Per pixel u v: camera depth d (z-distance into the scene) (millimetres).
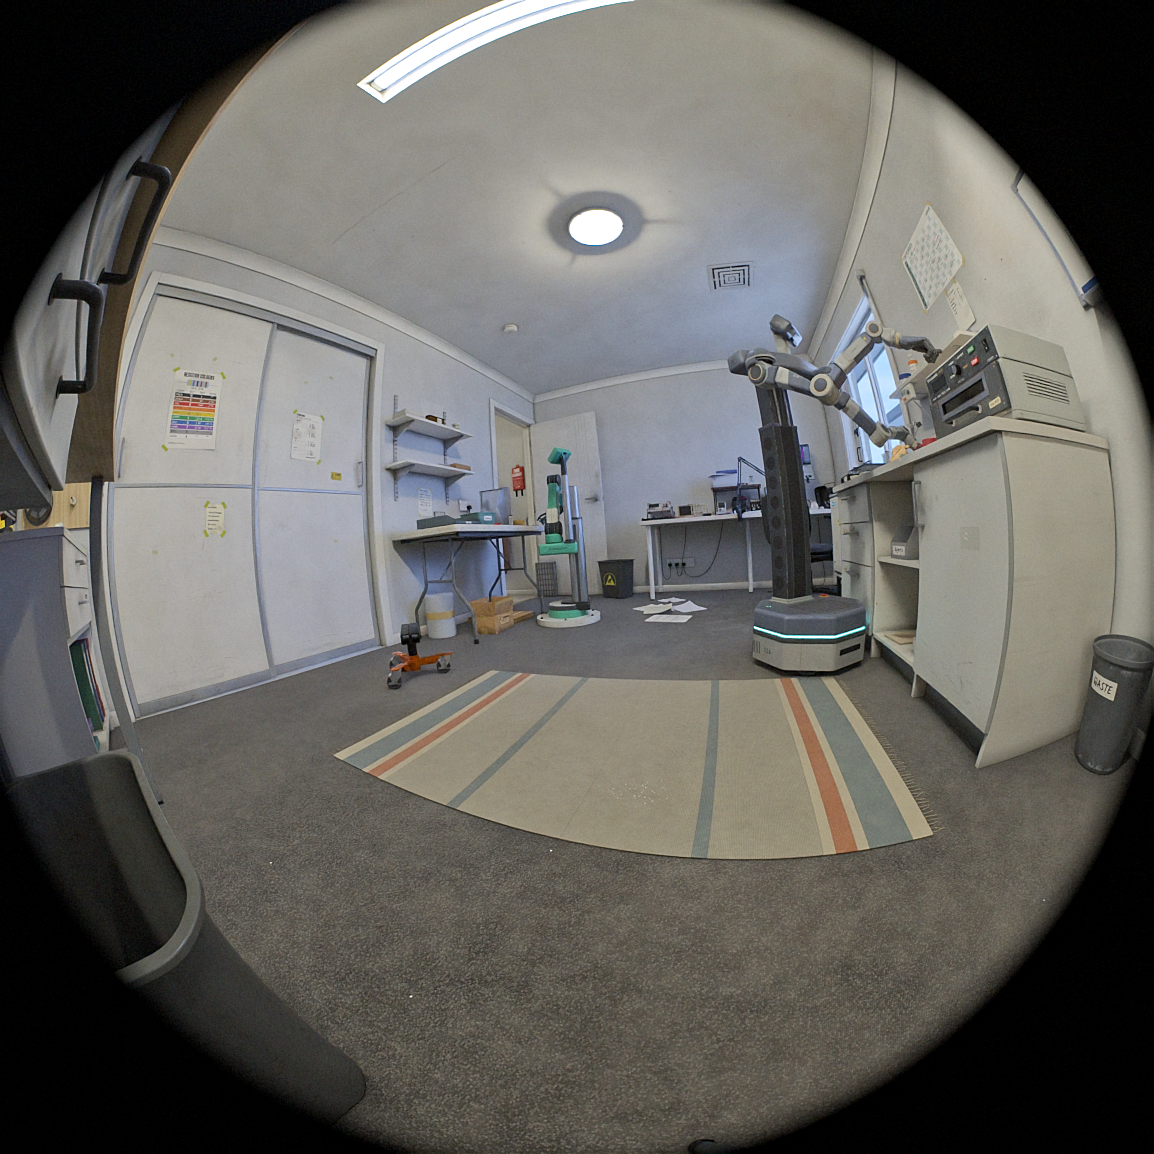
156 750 644
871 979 141
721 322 2654
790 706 1019
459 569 3087
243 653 1408
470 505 3187
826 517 2125
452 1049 159
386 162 873
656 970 292
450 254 1711
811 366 1288
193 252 754
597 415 4093
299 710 1210
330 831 574
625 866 522
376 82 371
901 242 812
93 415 206
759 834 528
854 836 428
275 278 1328
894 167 470
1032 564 341
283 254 1219
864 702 909
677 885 456
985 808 288
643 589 4052
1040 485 310
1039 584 330
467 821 672
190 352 1000
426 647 2264
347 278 1668
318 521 1933
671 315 2610
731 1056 120
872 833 413
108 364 156
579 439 4077
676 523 3519
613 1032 196
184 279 780
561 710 1246
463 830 641
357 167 840
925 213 510
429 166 979
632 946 344
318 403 1872
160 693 935
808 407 3139
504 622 2656
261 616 1529
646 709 1188
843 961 197
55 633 267
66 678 281
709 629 2165
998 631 410
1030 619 346
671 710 1154
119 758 164
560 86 593
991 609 442
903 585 1164
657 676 1497
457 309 2346
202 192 459
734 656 1611
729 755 831
